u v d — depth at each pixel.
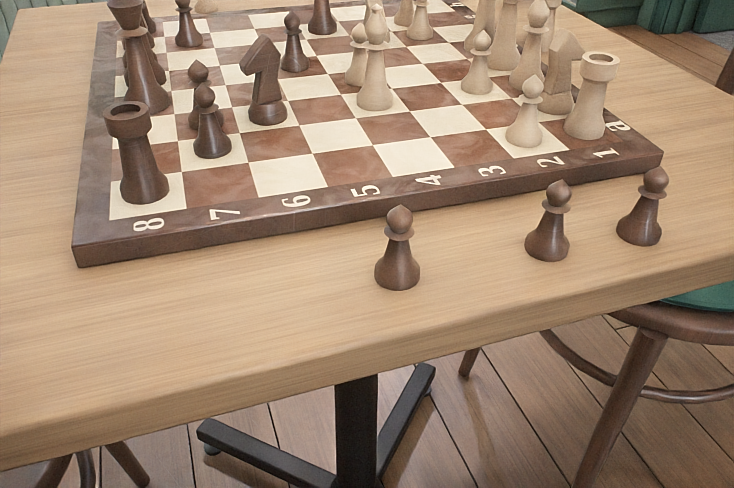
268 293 0.326
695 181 0.419
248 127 0.438
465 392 1.200
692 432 1.134
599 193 0.405
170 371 0.283
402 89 0.492
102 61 0.531
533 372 1.242
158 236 0.341
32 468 0.557
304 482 0.981
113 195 0.368
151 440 1.107
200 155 0.403
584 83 0.417
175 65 0.525
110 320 0.309
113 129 0.334
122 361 0.288
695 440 1.120
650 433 1.131
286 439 1.112
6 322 0.307
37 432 0.265
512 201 0.397
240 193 0.371
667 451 1.102
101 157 0.403
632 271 0.344
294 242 0.360
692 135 0.471
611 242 0.364
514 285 0.333
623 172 0.418
